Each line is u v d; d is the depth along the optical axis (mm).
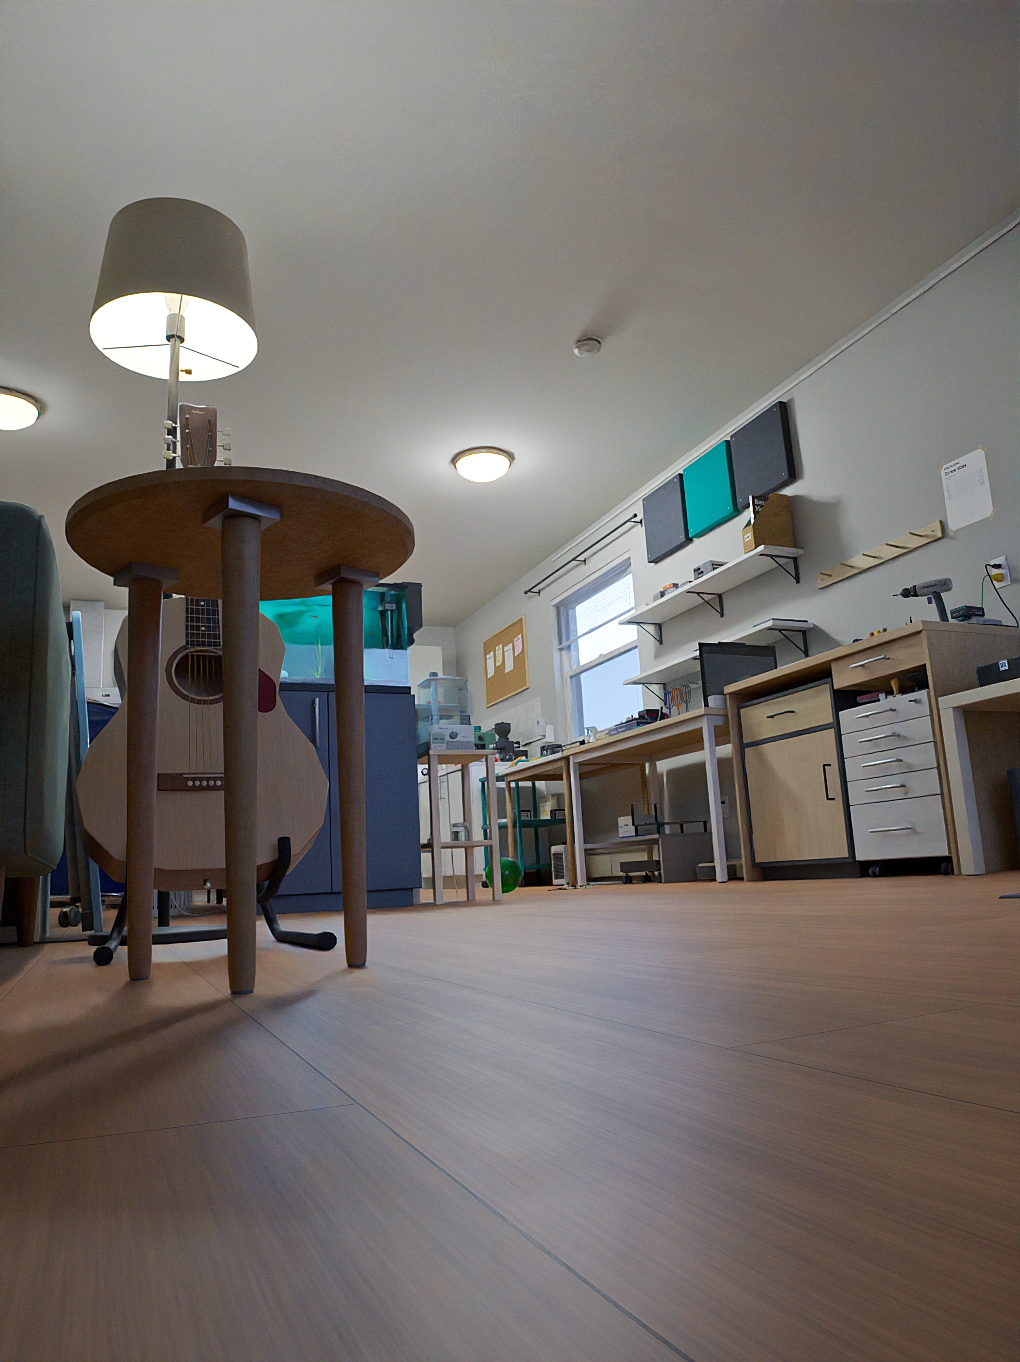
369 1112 383
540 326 4155
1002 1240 216
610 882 5947
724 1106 361
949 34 2688
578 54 2727
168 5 2474
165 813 1438
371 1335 190
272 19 2545
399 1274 221
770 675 3897
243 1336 192
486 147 3082
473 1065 470
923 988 630
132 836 1027
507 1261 226
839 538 4358
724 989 696
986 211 3494
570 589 6903
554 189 3299
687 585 5060
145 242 1913
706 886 3686
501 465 5402
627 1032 540
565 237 3563
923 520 3900
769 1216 244
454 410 4875
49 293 3689
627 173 3236
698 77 2830
